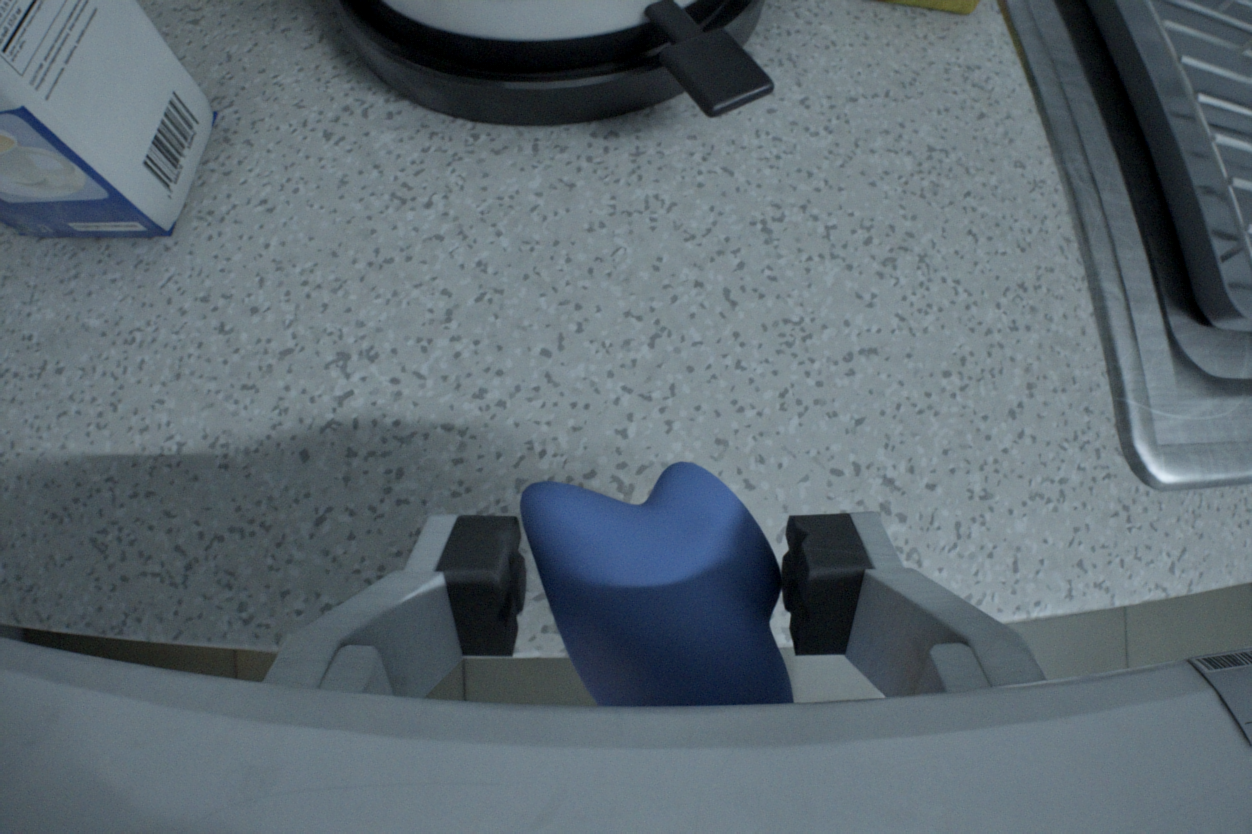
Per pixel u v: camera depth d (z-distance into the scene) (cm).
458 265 21.4
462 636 10.1
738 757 5.6
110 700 5.8
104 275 20.8
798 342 21.3
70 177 16.6
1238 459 20.9
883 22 24.6
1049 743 5.3
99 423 19.7
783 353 21.2
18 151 14.9
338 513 19.5
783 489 20.3
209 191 21.7
